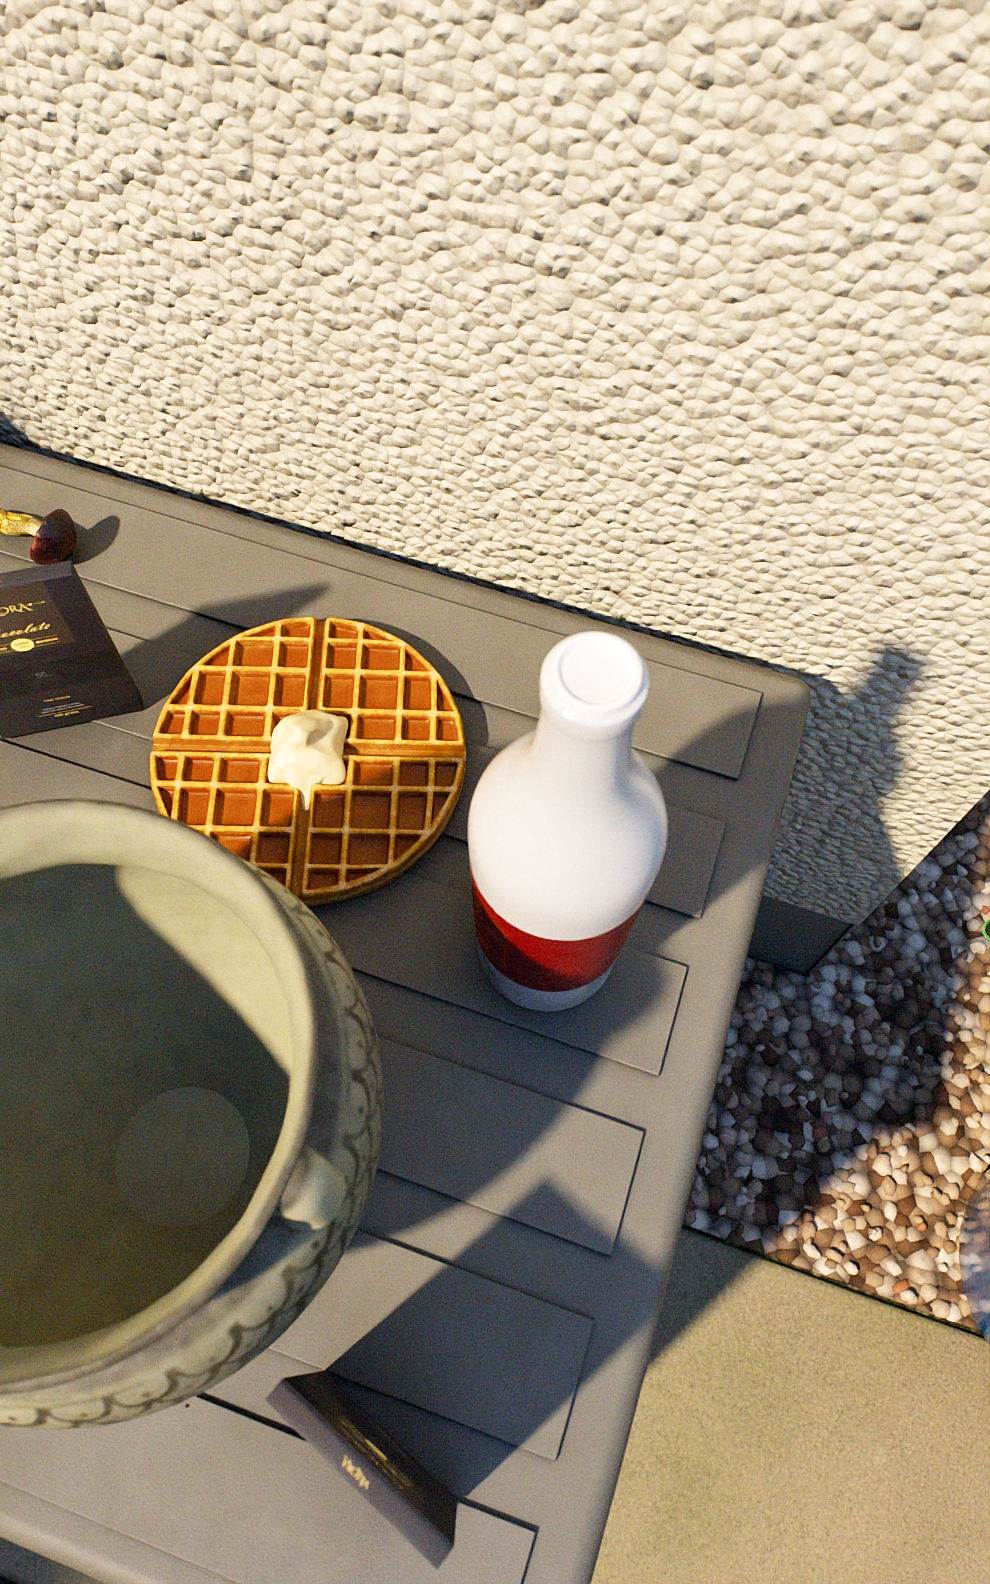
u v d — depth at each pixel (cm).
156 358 68.9
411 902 62.8
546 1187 56.6
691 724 67.7
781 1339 104.9
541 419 62.4
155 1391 38.9
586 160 48.5
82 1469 51.4
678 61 43.6
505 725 67.9
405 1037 60.0
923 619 66.1
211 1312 39.1
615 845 43.0
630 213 49.9
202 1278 36.4
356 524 76.5
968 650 67.2
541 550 72.2
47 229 62.6
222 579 71.8
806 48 41.6
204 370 68.3
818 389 54.7
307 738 62.6
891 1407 102.6
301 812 63.9
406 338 60.6
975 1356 104.4
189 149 54.8
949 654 68.0
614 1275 55.2
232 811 63.8
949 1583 97.0
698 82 44.1
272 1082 55.6
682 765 66.9
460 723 65.7
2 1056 53.0
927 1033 117.4
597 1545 51.0
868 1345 104.7
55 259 64.4
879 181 45.0
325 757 63.4
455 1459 52.0
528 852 43.4
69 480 75.4
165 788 64.1
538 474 66.2
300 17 47.1
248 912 42.6
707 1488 99.8
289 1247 40.2
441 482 69.8
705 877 63.6
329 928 62.1
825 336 52.0
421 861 64.2
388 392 64.6
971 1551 97.9
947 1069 115.4
